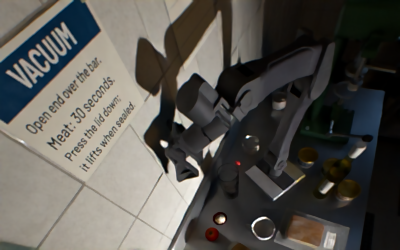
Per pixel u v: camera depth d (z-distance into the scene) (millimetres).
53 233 285
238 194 803
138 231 473
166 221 585
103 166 328
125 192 393
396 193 1651
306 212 748
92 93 272
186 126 526
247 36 719
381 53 1608
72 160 275
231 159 872
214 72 575
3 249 235
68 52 232
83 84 258
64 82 238
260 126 929
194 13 414
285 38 1332
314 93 462
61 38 222
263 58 362
